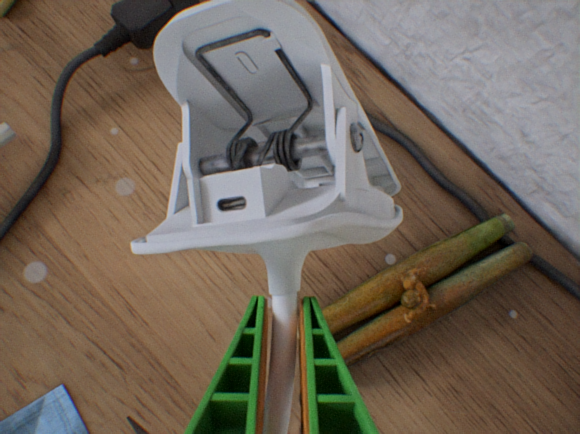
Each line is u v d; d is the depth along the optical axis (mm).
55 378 267
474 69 289
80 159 301
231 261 296
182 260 292
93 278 283
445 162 331
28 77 311
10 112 304
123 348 275
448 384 292
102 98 314
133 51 325
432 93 332
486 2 251
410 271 284
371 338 274
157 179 304
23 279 278
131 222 295
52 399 263
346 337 279
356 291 283
